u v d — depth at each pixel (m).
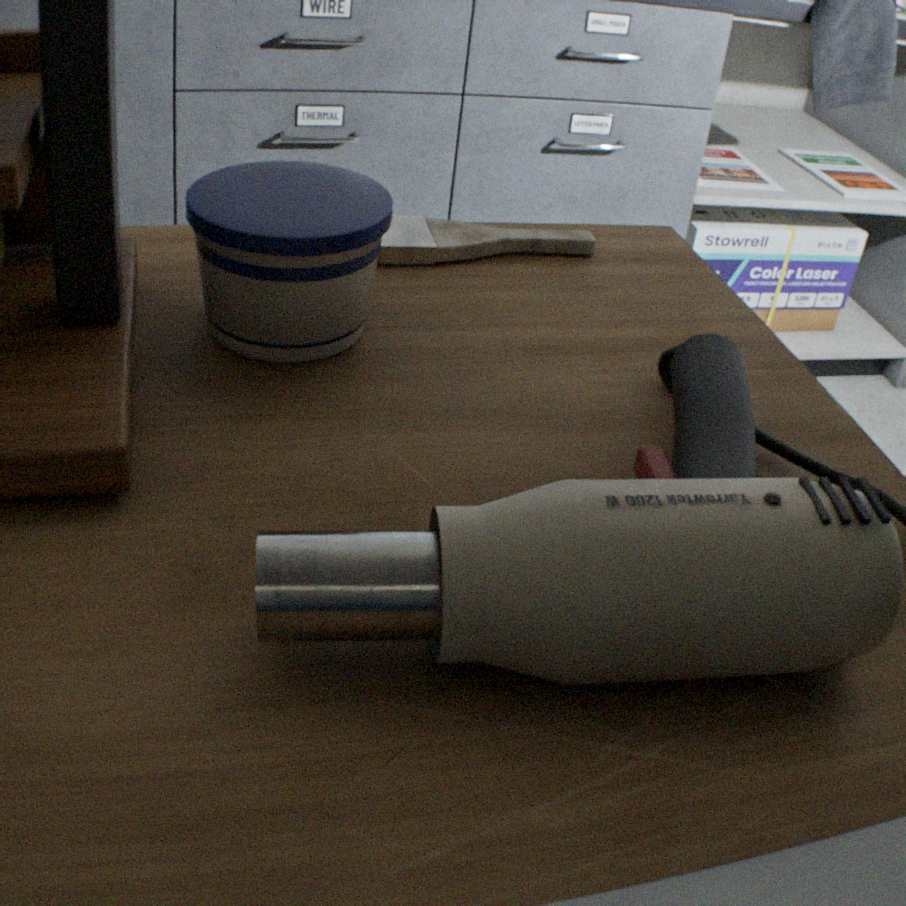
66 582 0.378
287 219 0.490
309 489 0.442
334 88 1.721
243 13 1.608
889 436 2.285
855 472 0.499
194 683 0.346
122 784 0.308
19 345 0.456
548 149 1.881
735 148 2.364
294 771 0.321
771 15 1.807
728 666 0.347
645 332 0.596
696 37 1.814
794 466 0.497
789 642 0.342
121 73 1.614
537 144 1.870
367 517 0.431
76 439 0.403
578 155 1.901
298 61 1.678
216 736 0.329
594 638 0.331
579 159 1.907
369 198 0.522
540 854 0.305
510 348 0.562
